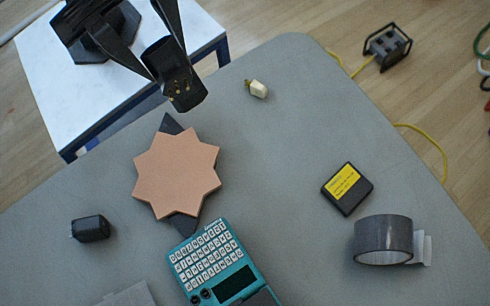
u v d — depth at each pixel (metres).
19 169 1.563
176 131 0.696
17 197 1.500
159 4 0.377
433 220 0.592
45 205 0.660
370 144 0.665
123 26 0.924
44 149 1.599
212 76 0.758
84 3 0.375
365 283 0.559
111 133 1.219
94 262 0.606
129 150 0.699
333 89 0.723
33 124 1.669
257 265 0.588
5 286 0.589
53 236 0.631
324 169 0.652
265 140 0.686
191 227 0.613
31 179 1.535
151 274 0.593
